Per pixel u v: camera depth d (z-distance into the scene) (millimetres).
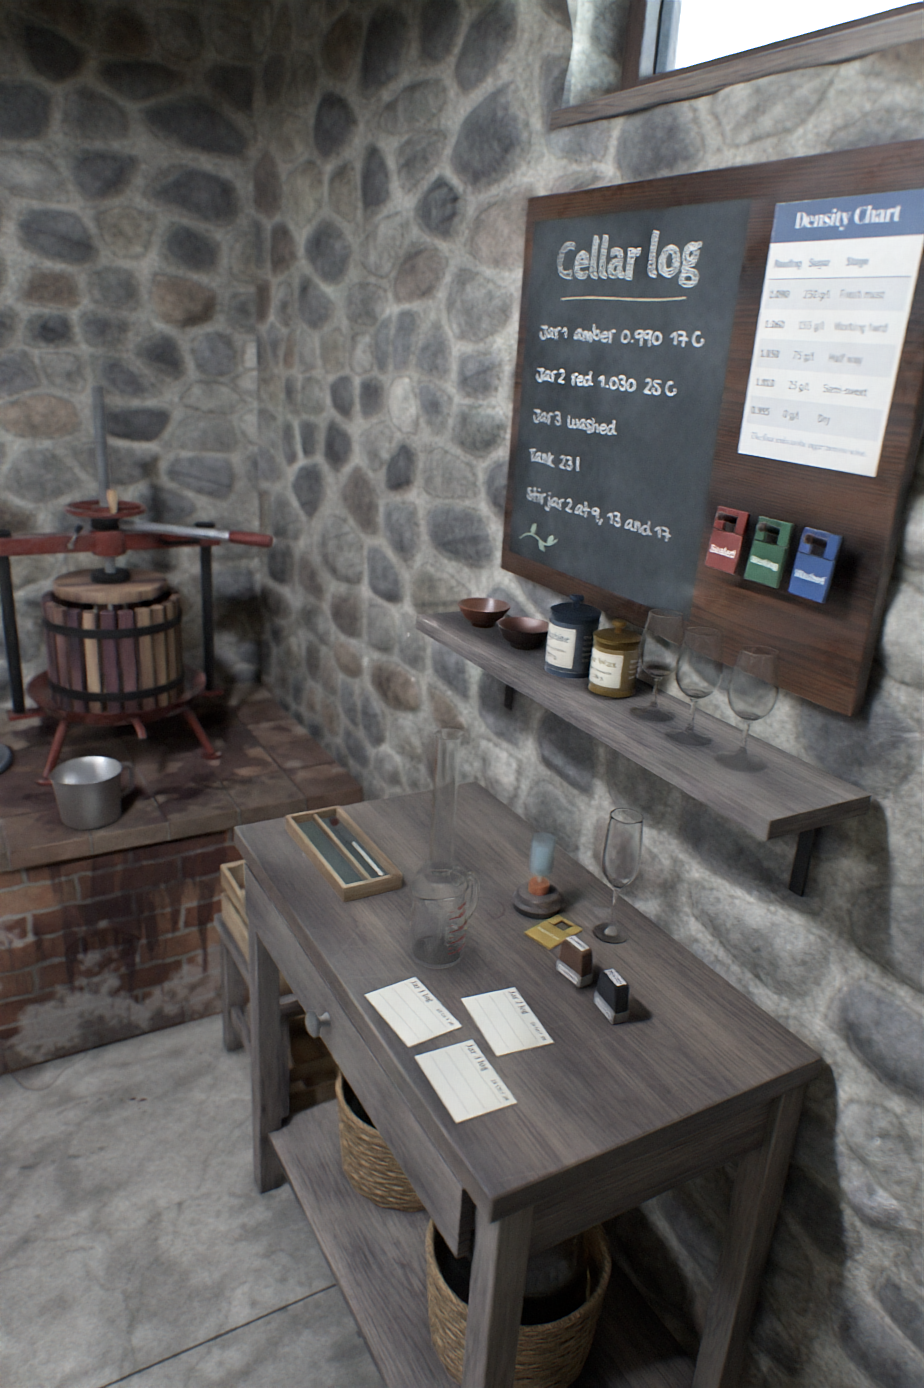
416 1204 1895
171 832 2396
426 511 2191
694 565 1408
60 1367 1750
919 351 1063
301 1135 2071
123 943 2447
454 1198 1170
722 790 1201
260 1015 1955
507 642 1730
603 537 1583
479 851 1811
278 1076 2032
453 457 2046
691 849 1547
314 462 2724
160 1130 2273
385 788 2587
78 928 2373
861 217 1103
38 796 2468
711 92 1310
